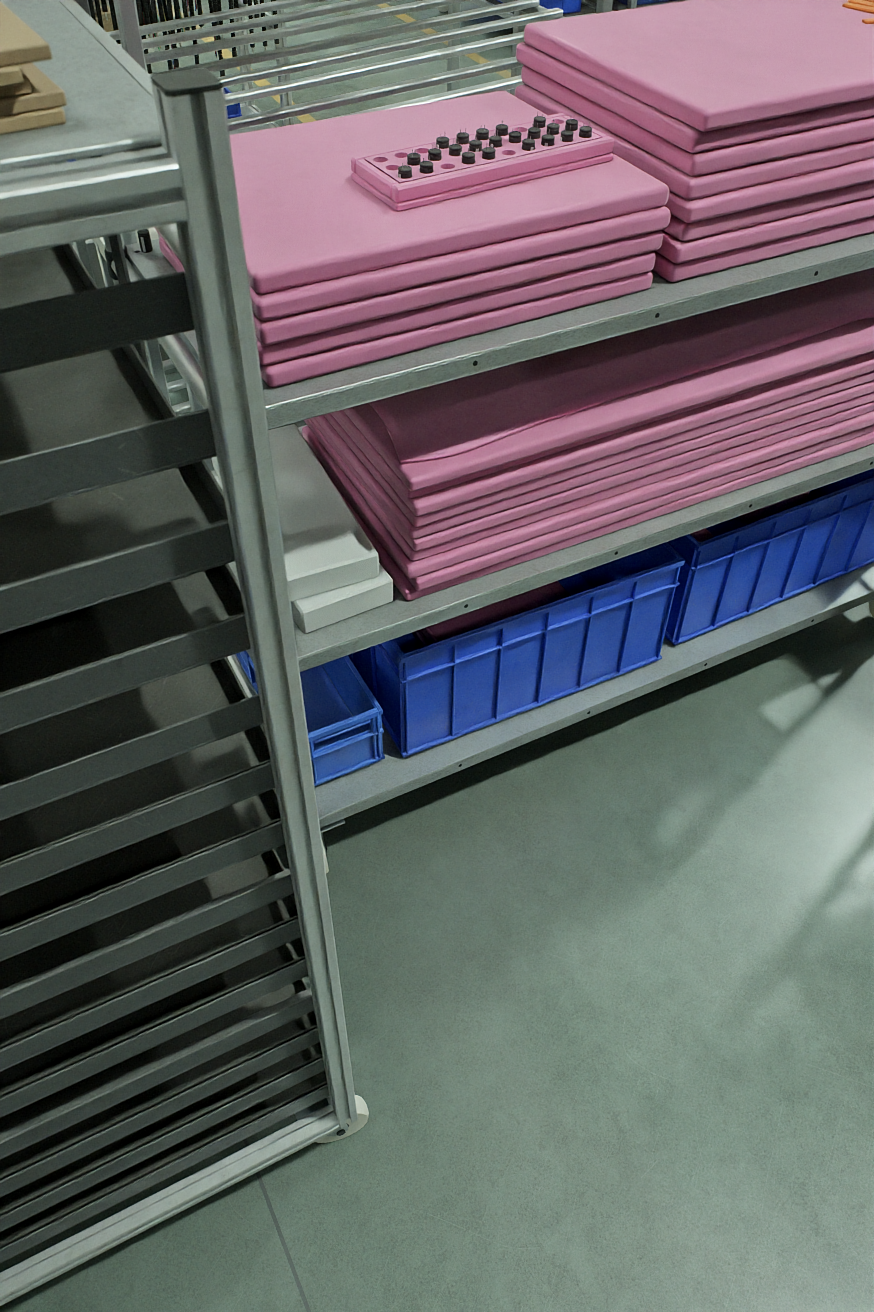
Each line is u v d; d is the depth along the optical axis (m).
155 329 0.616
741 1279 1.501
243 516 0.700
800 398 1.779
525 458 1.567
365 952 1.864
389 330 1.295
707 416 1.685
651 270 1.512
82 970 1.004
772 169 1.424
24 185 0.511
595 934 1.893
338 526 1.621
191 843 1.019
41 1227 1.344
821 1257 1.522
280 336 1.218
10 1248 1.325
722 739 2.227
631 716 2.271
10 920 0.958
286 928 1.134
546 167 1.366
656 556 2.007
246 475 0.679
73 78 0.614
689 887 1.965
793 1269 1.511
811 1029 1.769
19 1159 1.248
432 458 1.491
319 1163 1.608
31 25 0.693
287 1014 1.267
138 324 0.609
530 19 2.605
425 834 2.046
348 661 1.925
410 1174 1.598
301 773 0.916
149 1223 1.418
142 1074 1.233
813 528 2.147
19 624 0.708
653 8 1.645
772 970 1.846
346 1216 1.555
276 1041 1.354
